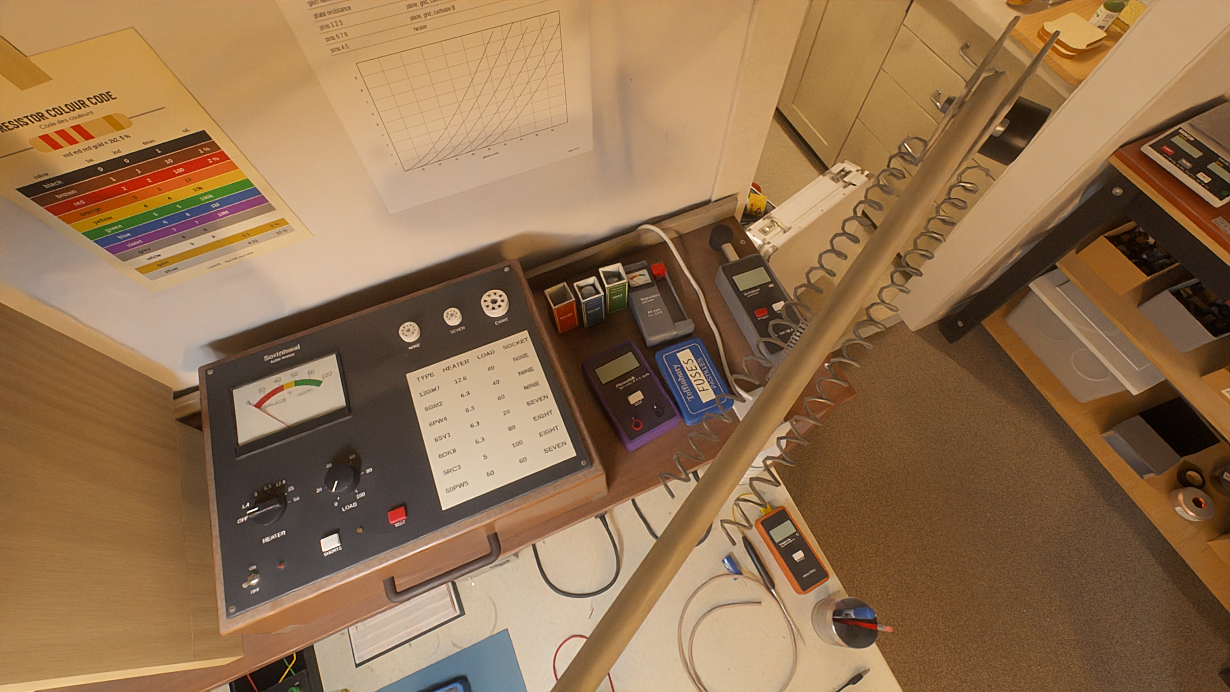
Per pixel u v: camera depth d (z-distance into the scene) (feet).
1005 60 4.629
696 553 3.001
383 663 2.789
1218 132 3.827
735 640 2.810
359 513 1.568
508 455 1.637
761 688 2.714
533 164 1.833
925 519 5.553
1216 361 4.520
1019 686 4.897
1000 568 5.336
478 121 1.603
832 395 2.088
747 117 2.040
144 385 1.764
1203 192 3.754
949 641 5.064
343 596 1.623
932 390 6.178
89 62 1.107
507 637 2.827
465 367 1.770
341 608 1.784
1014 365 6.299
